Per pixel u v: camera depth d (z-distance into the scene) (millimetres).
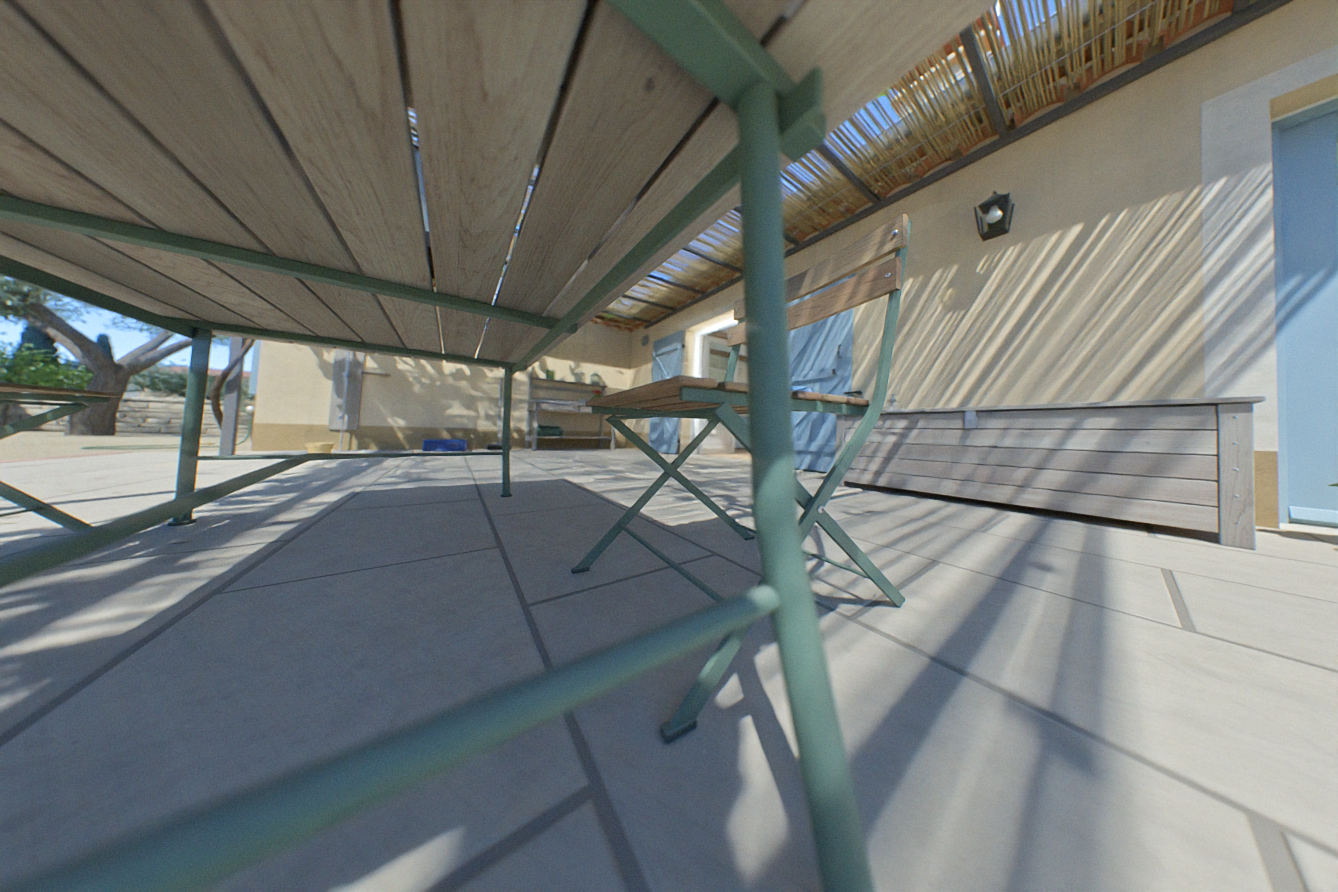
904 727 305
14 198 370
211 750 267
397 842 211
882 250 523
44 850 203
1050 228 1563
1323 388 1144
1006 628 469
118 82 241
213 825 73
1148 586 623
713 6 182
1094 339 1435
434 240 434
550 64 221
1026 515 1197
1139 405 1011
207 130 278
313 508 1033
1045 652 417
